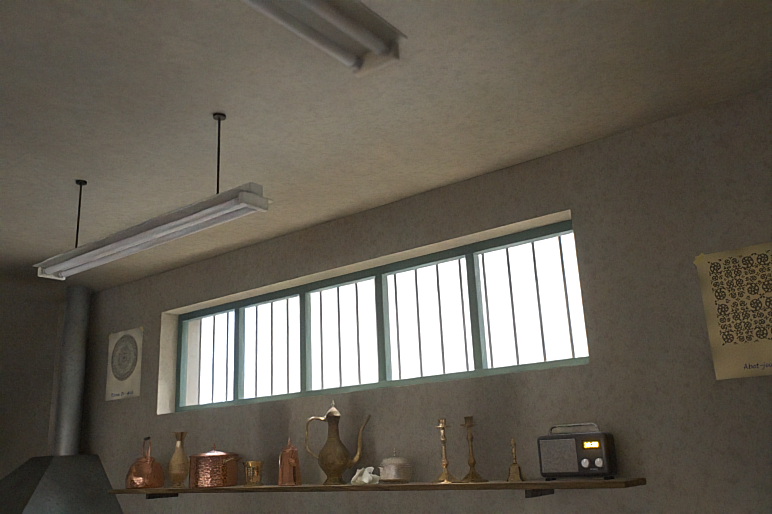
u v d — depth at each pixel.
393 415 3.068
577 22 1.979
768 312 2.257
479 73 2.222
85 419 4.520
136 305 4.422
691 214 2.465
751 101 2.417
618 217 2.624
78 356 4.444
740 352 2.284
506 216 2.918
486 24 1.969
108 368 4.471
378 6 1.869
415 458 2.958
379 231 3.322
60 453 4.258
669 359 2.415
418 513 2.897
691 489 2.295
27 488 3.924
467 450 2.817
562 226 2.886
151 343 4.247
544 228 2.934
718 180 2.432
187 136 2.556
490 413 2.787
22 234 3.521
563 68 2.215
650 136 2.610
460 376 3.040
